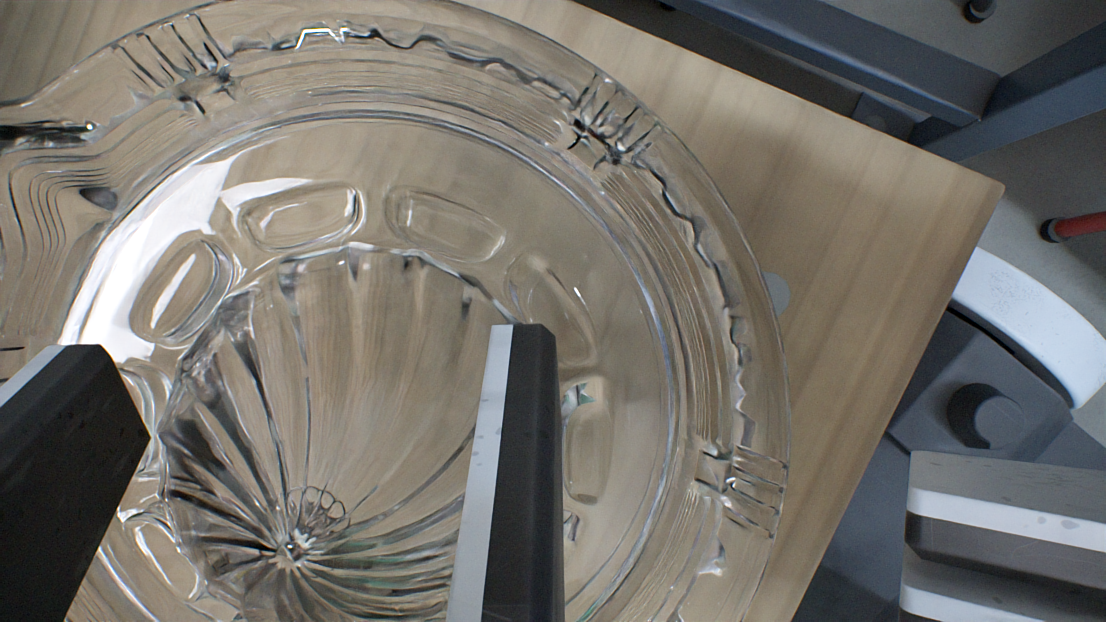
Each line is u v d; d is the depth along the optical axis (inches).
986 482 3.78
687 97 9.09
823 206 8.97
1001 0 31.57
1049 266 31.74
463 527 2.99
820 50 24.88
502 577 2.76
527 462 3.30
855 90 32.27
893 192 8.89
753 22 25.06
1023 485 3.75
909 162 8.86
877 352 8.97
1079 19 31.30
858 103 32.09
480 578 2.76
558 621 3.11
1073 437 25.56
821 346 9.03
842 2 32.20
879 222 8.92
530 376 3.88
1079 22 31.30
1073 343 24.43
